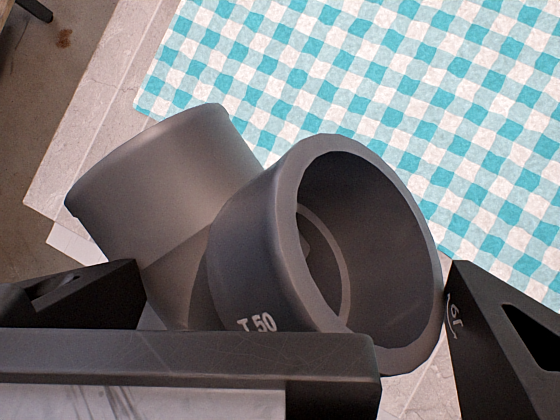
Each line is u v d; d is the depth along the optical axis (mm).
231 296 93
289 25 447
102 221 111
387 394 425
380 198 120
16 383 52
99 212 110
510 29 413
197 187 109
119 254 114
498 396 81
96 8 1275
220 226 102
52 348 53
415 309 108
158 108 467
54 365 51
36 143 1294
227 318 96
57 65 1290
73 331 55
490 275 98
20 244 1293
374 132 430
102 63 482
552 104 404
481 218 412
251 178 120
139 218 107
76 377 50
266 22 451
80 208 114
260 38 451
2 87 1317
